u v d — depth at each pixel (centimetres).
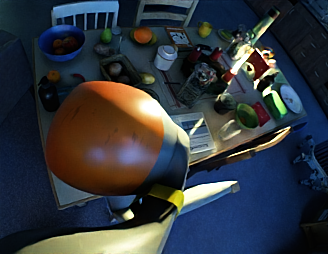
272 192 189.9
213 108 106.8
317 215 185.9
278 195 191.1
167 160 21.1
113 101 16.4
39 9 188.5
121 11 228.1
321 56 277.0
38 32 175.2
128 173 18.0
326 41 260.0
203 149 93.0
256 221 169.9
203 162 124.1
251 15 360.9
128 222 17.4
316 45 278.7
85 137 15.0
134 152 17.5
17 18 173.3
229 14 322.7
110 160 16.2
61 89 81.0
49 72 78.7
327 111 300.6
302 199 201.4
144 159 18.6
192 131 95.1
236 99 116.5
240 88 122.0
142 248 13.7
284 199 191.8
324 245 166.4
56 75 79.3
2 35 83.8
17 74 99.7
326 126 289.5
